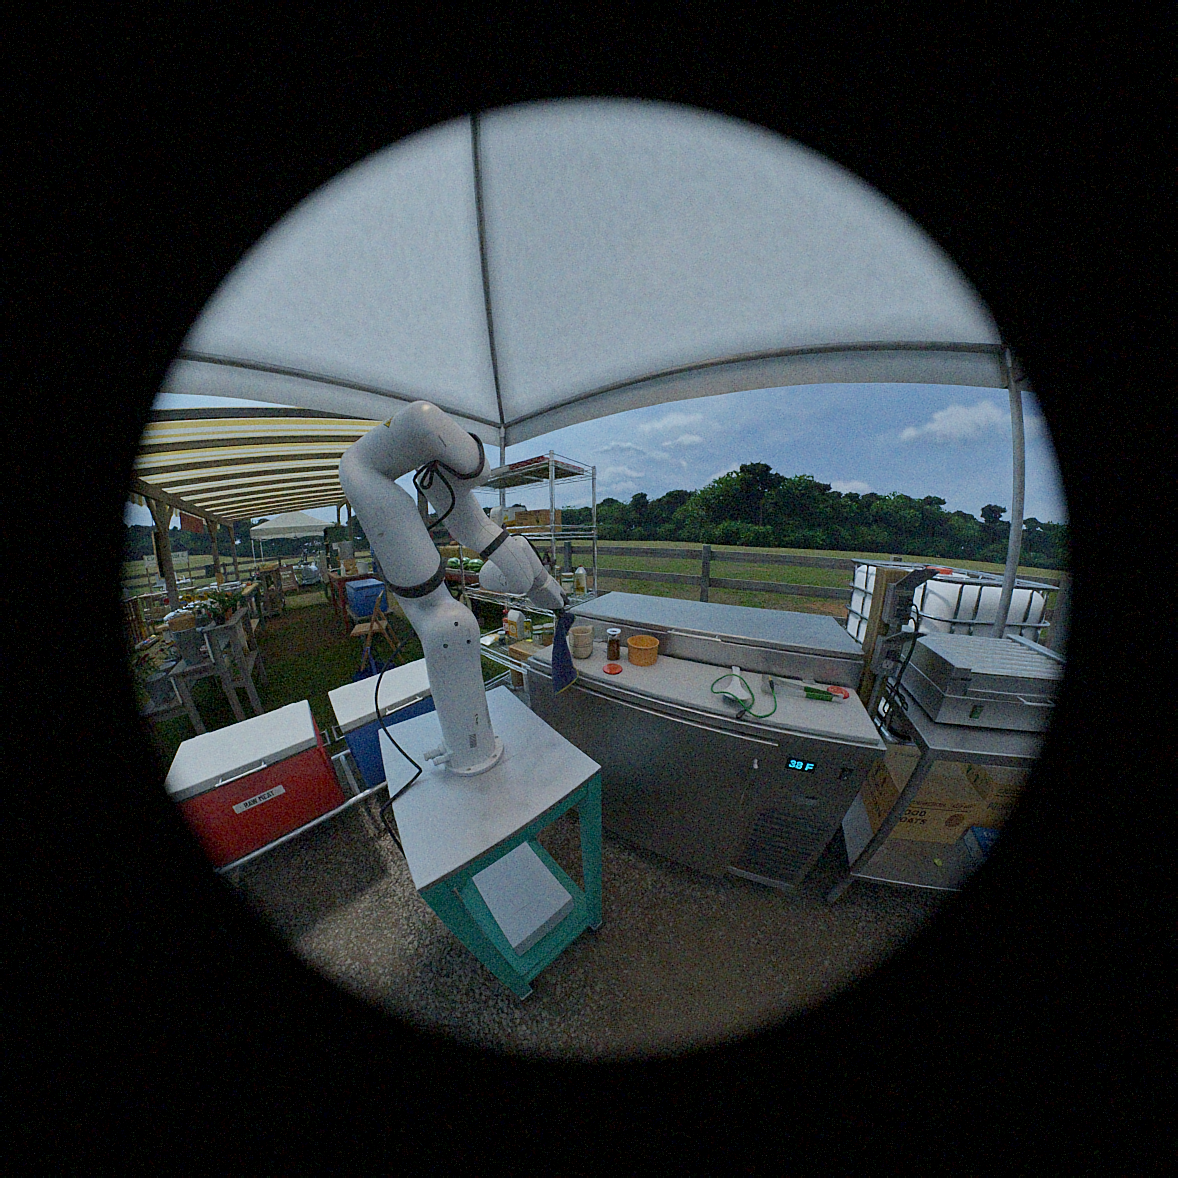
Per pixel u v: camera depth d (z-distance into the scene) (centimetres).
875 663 60.9
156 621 254.4
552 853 89.2
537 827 33.9
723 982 38.6
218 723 106.3
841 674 65.2
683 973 43.3
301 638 290.9
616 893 72.4
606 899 70.2
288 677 192.3
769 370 99.7
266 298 43.7
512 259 78.5
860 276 49.9
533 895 53.9
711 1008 32.2
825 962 34.9
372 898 55.9
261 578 346.8
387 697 107.0
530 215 60.5
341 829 78.7
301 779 65.6
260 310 45.5
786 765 55.9
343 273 54.2
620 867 83.1
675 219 54.9
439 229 59.0
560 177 46.9
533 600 76.6
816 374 88.4
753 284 69.1
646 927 59.3
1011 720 29.1
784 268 59.3
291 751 64.4
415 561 32.7
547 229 65.2
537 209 58.1
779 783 57.3
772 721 56.0
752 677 76.9
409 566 32.2
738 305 79.3
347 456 28.2
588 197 52.6
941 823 43.8
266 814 51.3
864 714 50.5
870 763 43.9
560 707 92.3
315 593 601.4
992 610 76.2
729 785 61.4
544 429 178.0
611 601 131.9
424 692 117.9
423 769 39.2
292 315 55.3
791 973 35.6
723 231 54.6
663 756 71.9
